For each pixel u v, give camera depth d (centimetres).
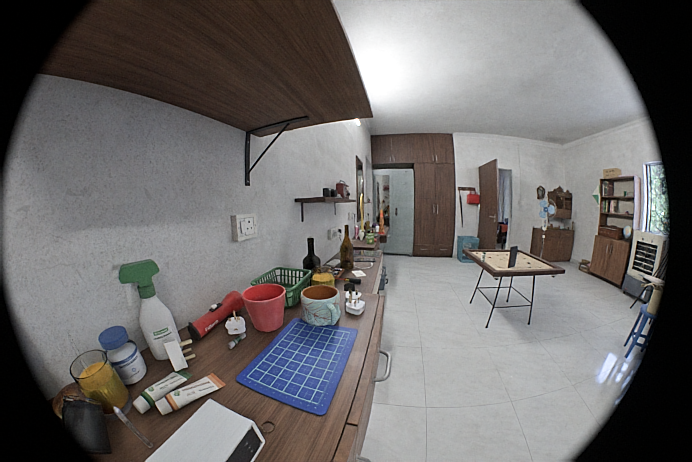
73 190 14.9
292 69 29.8
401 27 105.7
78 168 15.2
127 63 14.1
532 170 289.5
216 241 51.5
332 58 27.2
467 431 54.0
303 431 17.6
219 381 24.7
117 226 24.5
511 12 50.1
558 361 67.0
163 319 27.2
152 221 32.5
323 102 44.4
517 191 311.0
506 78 132.6
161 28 11.5
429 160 368.9
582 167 191.7
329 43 23.1
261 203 71.8
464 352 118.2
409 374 108.7
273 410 20.8
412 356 126.7
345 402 23.0
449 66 146.0
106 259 21.9
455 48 116.3
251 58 24.7
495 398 67.7
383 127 353.4
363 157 305.9
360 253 158.2
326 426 18.6
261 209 72.0
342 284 99.1
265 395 23.6
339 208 174.8
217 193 51.2
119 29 7.3
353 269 122.2
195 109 37.8
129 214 27.1
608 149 110.3
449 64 142.7
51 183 10.3
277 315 42.0
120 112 20.9
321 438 16.6
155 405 15.2
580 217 212.9
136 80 19.1
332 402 23.0
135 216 28.4
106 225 22.1
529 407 48.9
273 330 42.1
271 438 15.9
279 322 43.1
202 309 45.0
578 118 127.6
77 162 14.8
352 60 27.7
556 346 81.3
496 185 262.0
